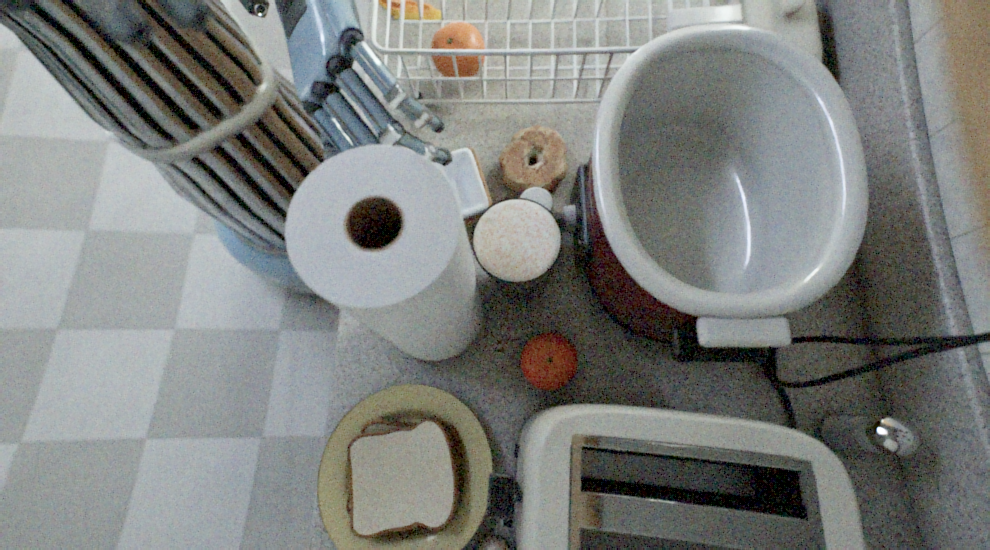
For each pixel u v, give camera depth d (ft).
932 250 1.709
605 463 1.497
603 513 1.257
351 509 1.727
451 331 1.586
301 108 3.582
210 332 5.124
